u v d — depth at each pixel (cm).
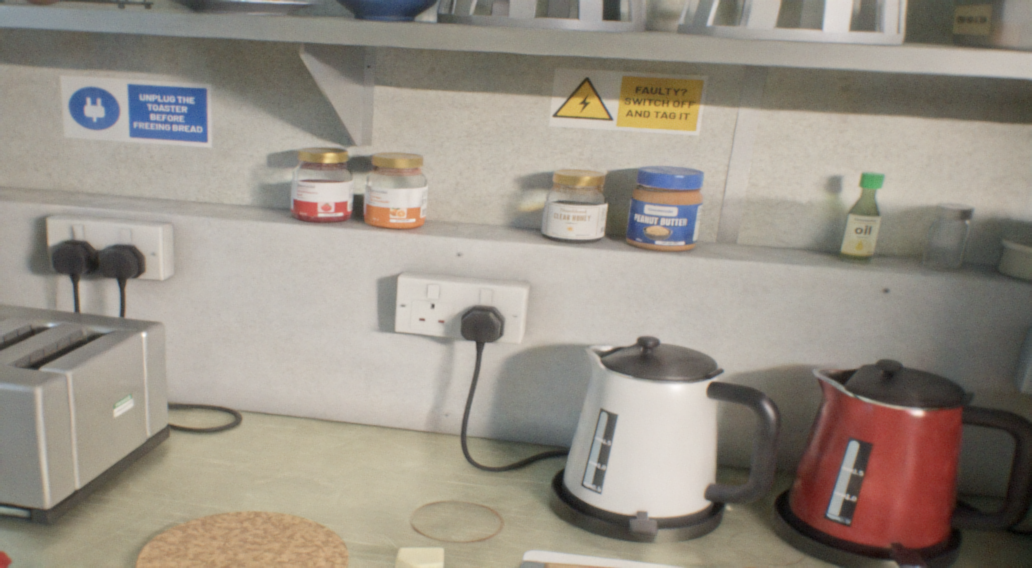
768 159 123.6
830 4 95.7
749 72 120.5
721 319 120.9
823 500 106.0
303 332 132.0
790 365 121.2
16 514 105.7
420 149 131.4
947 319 115.9
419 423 133.3
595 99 124.8
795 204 124.8
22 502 104.6
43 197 137.2
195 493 114.4
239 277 131.1
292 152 134.8
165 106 135.7
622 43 97.2
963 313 115.4
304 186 126.8
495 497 116.6
